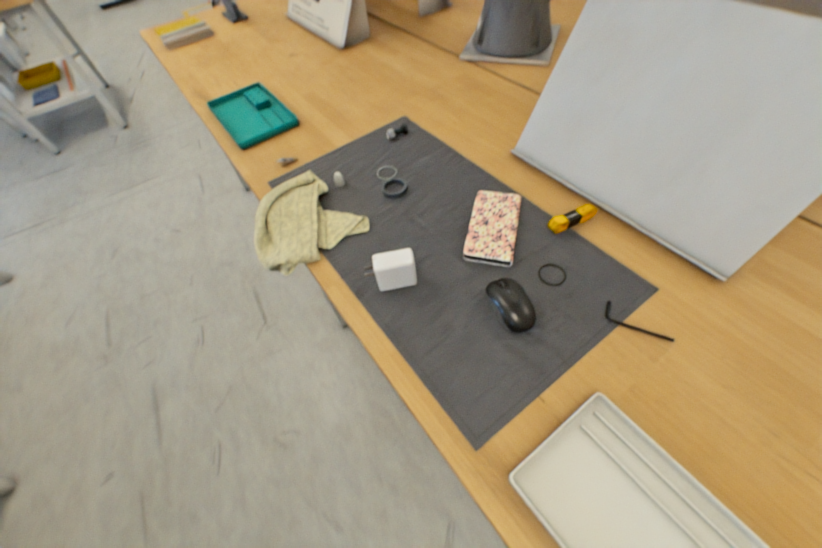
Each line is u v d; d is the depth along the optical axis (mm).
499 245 631
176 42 1352
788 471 420
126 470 1295
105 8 4582
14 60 3812
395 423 1307
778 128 492
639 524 401
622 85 619
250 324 1612
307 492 1203
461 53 1093
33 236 2101
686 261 600
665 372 498
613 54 621
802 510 398
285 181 820
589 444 452
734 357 501
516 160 793
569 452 449
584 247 635
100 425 1401
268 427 1339
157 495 1238
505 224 659
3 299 1833
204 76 1187
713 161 549
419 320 579
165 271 1846
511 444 462
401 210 731
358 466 1235
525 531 409
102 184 2345
